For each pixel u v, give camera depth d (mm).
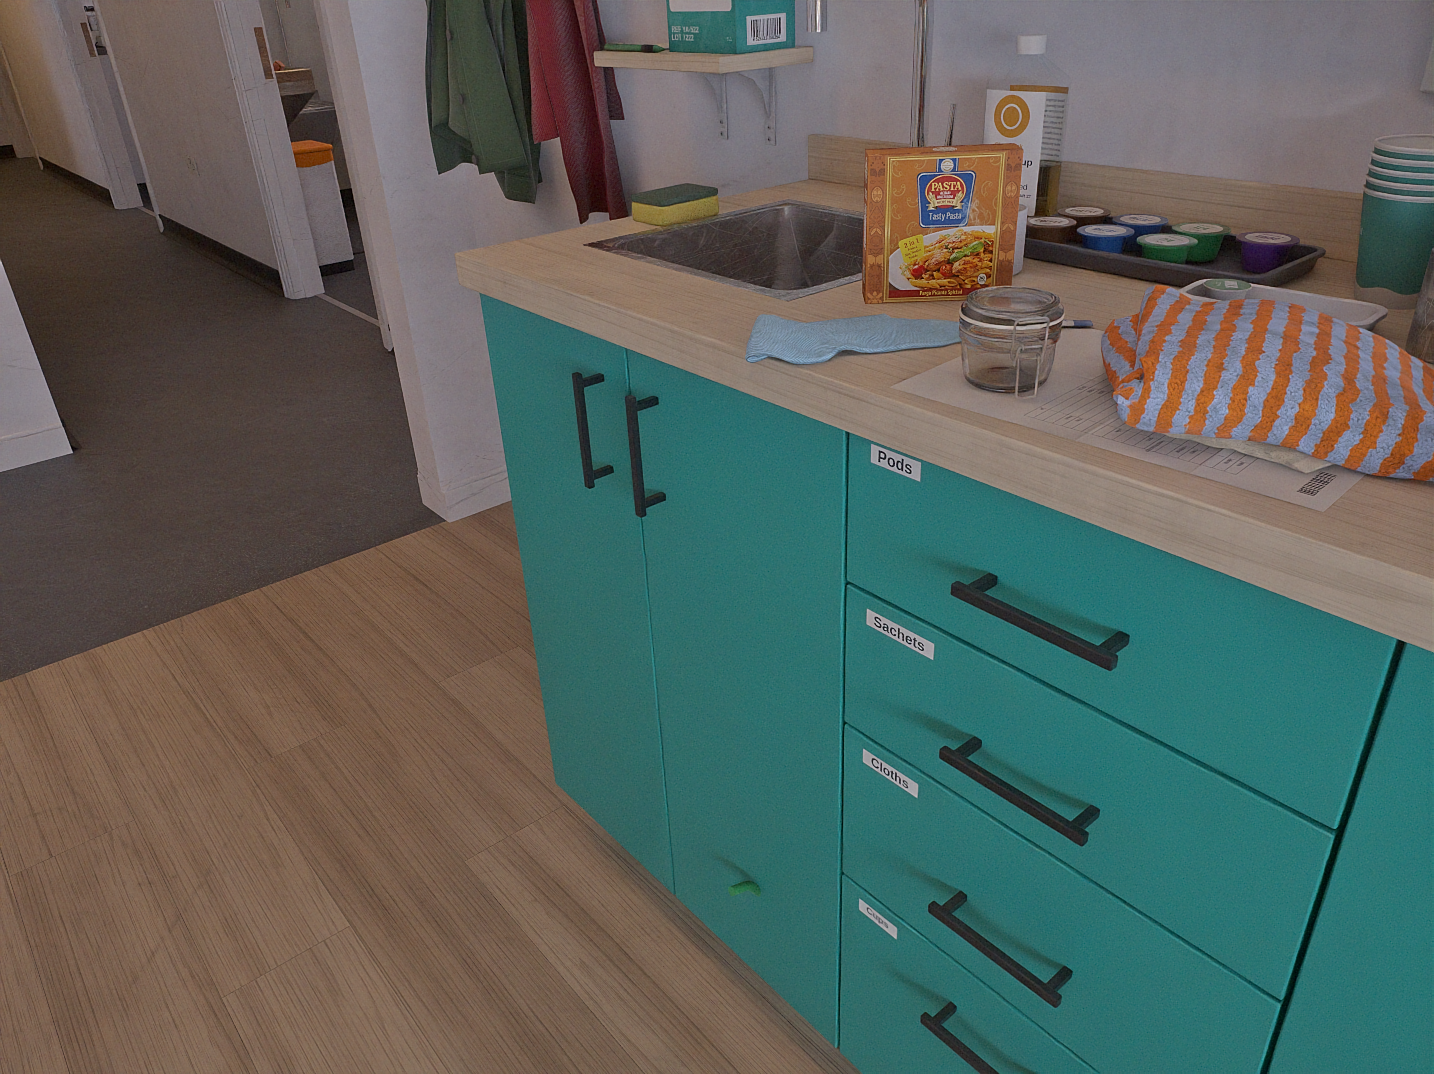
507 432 1304
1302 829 631
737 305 966
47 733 1926
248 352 3889
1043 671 749
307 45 5900
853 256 1296
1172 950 744
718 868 1261
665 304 979
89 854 1650
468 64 1861
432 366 2442
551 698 1490
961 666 813
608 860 1589
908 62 1332
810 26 1090
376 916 1514
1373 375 616
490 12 1885
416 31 2163
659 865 1395
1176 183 1101
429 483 2614
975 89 1271
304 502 2738
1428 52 914
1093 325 868
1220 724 650
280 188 4317
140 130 5573
